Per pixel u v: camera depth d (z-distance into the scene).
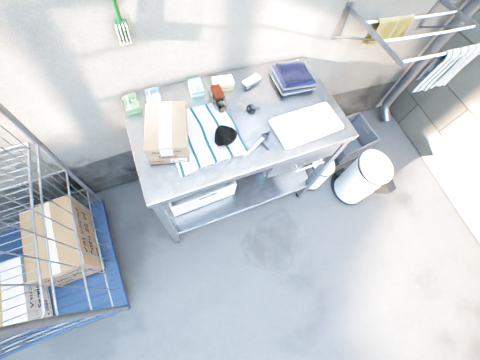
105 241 1.522
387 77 1.998
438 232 1.965
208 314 1.563
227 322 1.553
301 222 1.890
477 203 1.891
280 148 1.121
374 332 1.596
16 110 0.955
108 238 1.534
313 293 1.680
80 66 0.922
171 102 1.018
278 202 1.938
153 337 1.466
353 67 1.686
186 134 0.962
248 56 1.255
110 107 1.181
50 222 1.244
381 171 1.636
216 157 1.069
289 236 1.836
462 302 1.735
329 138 1.174
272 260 1.752
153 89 1.134
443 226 1.993
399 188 2.104
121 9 0.803
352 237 1.877
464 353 1.589
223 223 1.829
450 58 1.128
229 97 1.213
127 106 1.082
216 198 1.600
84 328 1.435
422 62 1.764
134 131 1.084
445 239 1.944
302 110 1.211
